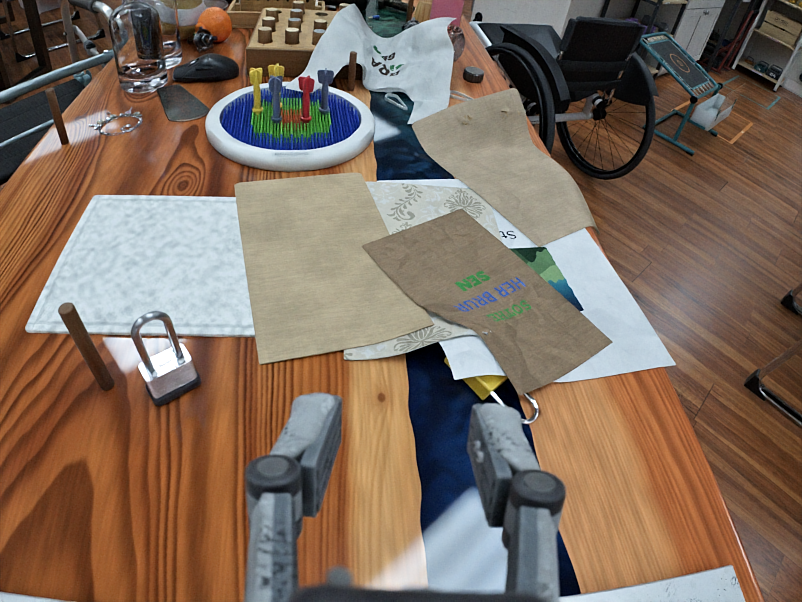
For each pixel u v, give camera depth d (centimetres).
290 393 41.1
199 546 31.5
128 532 31.1
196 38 86.8
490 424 12.7
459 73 95.0
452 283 52.4
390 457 38.4
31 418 35.3
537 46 160.0
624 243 193.2
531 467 10.9
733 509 117.9
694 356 155.3
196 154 63.6
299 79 64.5
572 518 36.6
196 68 76.9
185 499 33.6
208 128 65.0
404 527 34.7
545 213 64.2
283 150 62.8
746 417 140.1
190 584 29.6
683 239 202.4
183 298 45.9
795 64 419.4
